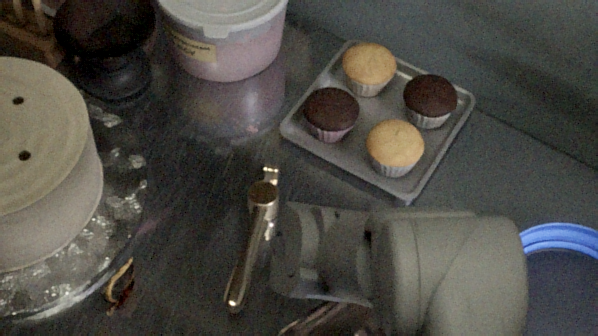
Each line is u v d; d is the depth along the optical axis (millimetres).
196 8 1051
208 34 1028
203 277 965
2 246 900
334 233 635
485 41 1192
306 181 1050
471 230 470
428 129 1109
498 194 1060
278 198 997
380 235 490
